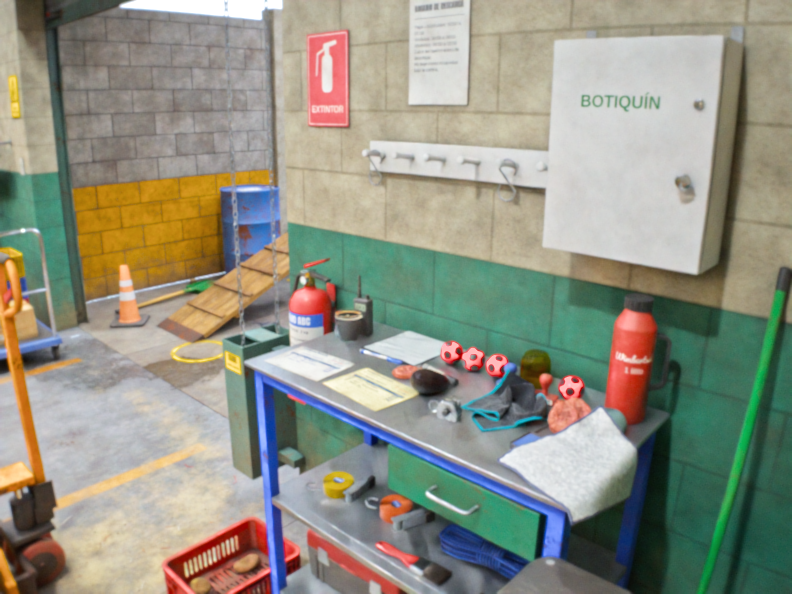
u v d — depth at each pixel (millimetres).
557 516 1141
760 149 1213
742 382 1335
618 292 1498
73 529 2403
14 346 1932
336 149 2060
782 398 1280
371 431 1458
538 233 1616
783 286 1212
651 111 1207
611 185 1298
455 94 1691
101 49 4977
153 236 5699
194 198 5934
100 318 4931
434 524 1727
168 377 3860
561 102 1334
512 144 1611
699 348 1388
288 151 2230
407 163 1840
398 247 1963
